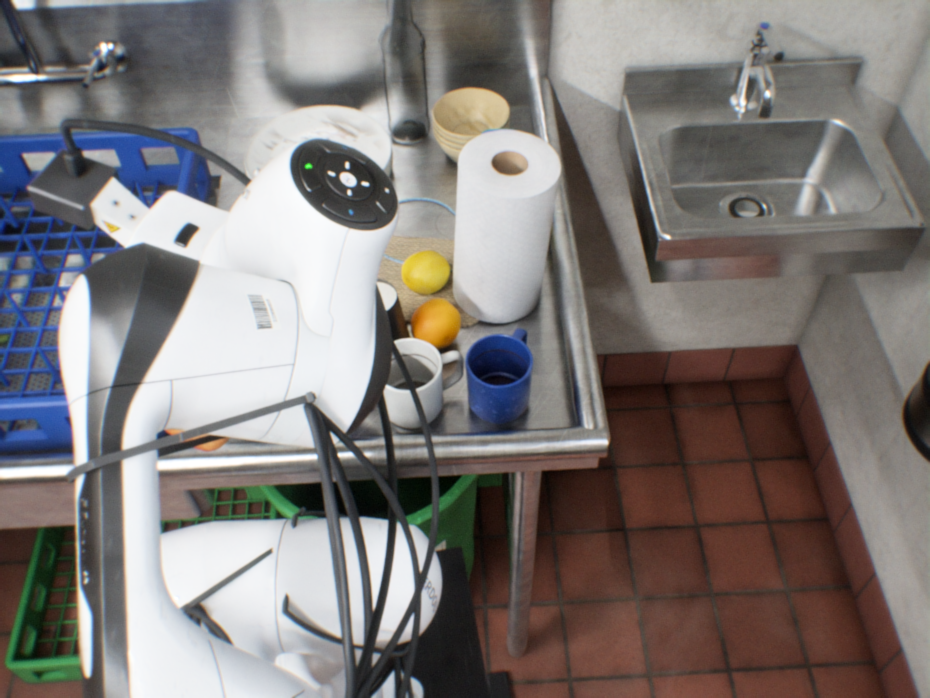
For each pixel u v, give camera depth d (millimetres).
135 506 456
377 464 1063
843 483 1923
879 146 1460
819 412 2035
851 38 1507
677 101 1543
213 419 500
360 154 548
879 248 1381
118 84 1475
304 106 1526
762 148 1546
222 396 490
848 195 1504
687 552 1972
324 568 725
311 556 731
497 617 1889
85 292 471
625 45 1496
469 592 1117
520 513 1348
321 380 512
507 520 1741
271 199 521
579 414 1094
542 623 1879
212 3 1373
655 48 1503
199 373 479
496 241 1122
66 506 1208
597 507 2043
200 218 632
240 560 730
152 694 436
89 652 449
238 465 1056
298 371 505
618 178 1721
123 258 481
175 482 1126
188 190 1292
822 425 2018
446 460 1064
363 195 528
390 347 564
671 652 1838
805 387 2105
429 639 1082
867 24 1488
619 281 1950
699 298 2007
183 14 1384
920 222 1354
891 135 1650
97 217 615
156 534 462
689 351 2149
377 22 1411
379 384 543
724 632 1861
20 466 1053
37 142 1360
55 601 1926
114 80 1469
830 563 1950
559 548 1982
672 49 1506
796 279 1974
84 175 614
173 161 1472
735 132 1520
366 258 526
